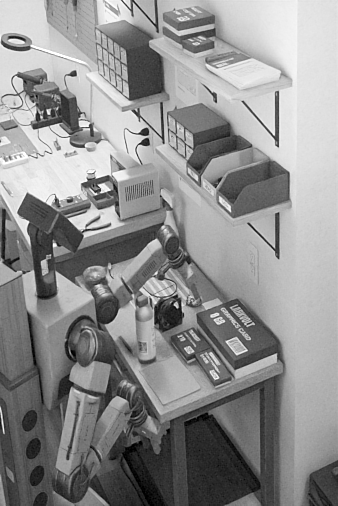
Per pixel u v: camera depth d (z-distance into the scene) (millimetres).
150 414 2798
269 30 2537
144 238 3619
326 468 2976
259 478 3255
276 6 2472
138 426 2739
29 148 4208
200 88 3087
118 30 3508
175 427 2748
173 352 2935
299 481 2980
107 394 3573
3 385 2542
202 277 3336
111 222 3489
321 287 2740
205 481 3214
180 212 3511
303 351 2792
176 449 2780
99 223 3489
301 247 2648
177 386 2773
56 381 2562
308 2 2379
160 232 3006
